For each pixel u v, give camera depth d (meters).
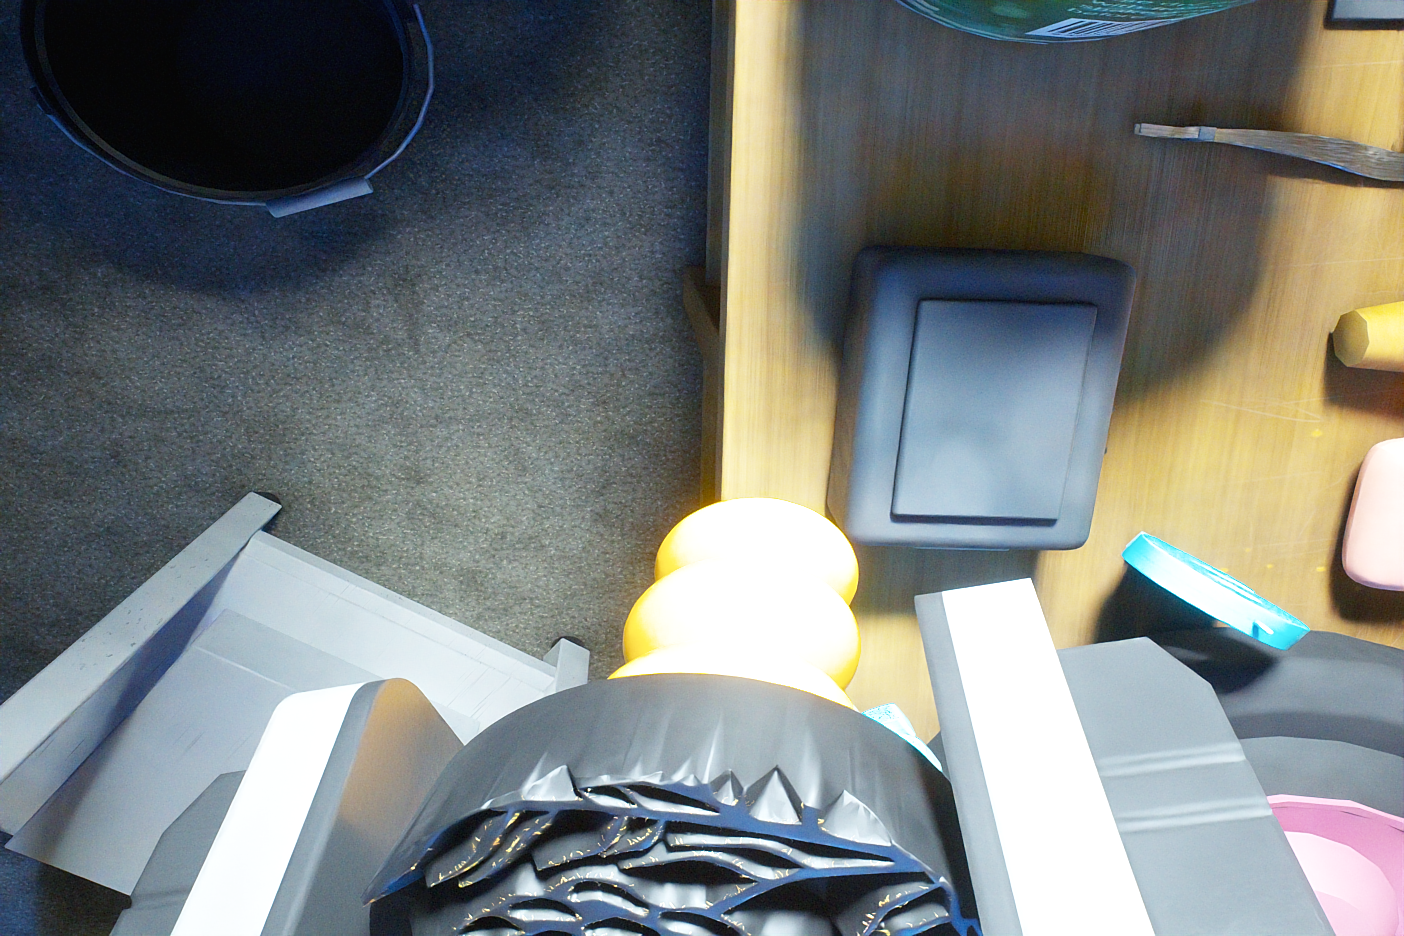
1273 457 0.452
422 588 1.412
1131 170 0.417
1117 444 0.448
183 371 1.321
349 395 1.337
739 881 0.066
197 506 1.369
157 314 1.301
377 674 1.281
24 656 1.417
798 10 0.397
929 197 0.417
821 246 0.421
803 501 0.450
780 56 0.401
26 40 1.005
